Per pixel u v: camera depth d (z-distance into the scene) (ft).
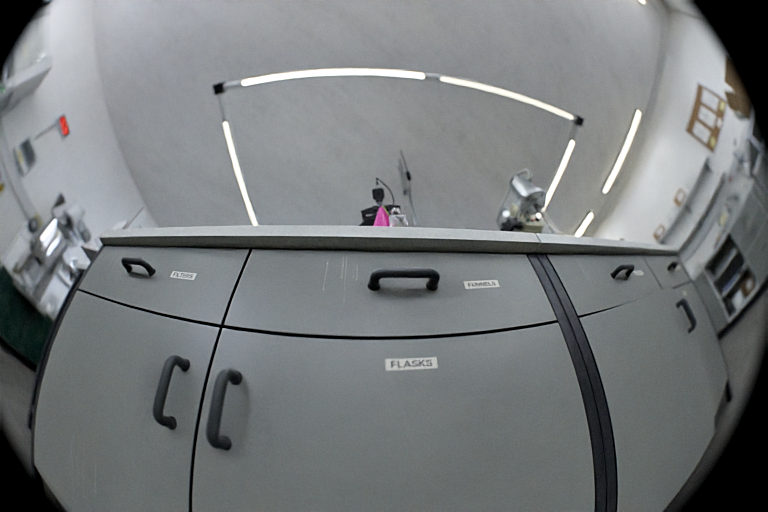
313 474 0.593
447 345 1.006
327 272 1.293
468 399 0.819
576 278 1.284
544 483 0.461
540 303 1.154
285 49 5.169
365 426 0.752
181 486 0.407
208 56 4.813
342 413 0.787
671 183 4.389
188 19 3.534
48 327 1.864
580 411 0.669
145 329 0.914
